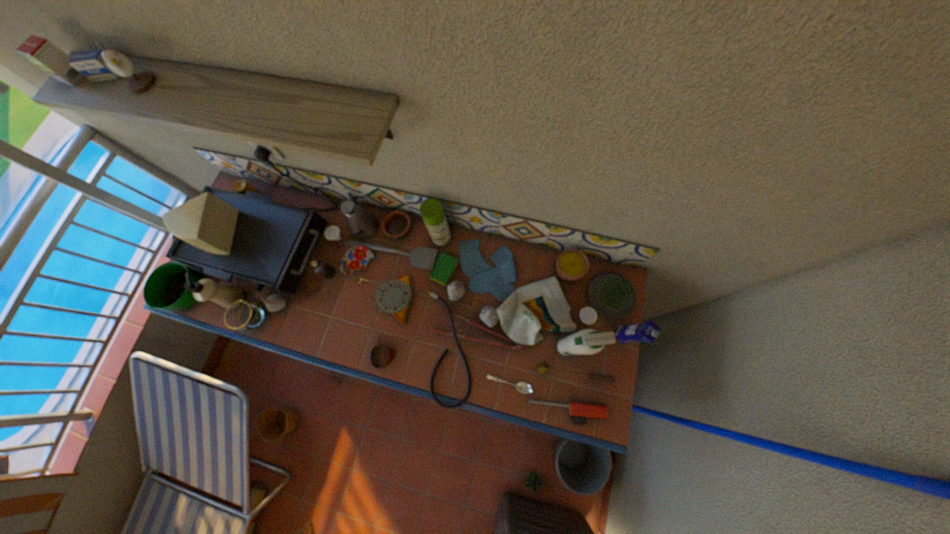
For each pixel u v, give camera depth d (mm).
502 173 710
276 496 1562
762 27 315
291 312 967
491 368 902
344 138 530
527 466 1582
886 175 430
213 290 868
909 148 380
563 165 628
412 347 926
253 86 577
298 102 560
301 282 997
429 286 982
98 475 1258
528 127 555
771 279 831
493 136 601
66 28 576
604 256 968
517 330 875
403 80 525
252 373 1757
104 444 1265
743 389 847
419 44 452
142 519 1284
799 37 312
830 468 570
